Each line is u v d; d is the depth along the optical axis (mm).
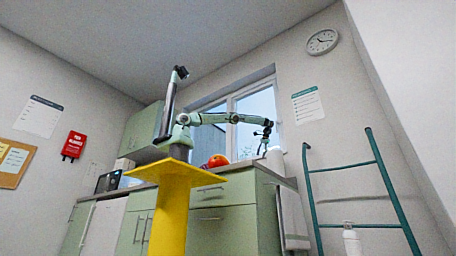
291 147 1551
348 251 811
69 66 2586
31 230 1927
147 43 2297
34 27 2188
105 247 1543
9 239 1817
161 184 889
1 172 1877
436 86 795
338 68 1561
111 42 2303
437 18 888
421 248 964
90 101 2664
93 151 2522
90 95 2686
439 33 861
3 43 2165
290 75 1825
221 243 955
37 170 2070
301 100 1653
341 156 1310
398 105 843
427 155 733
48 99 2312
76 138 2380
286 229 956
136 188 1564
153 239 785
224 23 2053
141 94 3104
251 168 1014
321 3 1849
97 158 2535
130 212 1524
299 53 1858
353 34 1407
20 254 1842
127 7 1949
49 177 2125
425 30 895
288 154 1544
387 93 885
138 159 2704
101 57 2499
